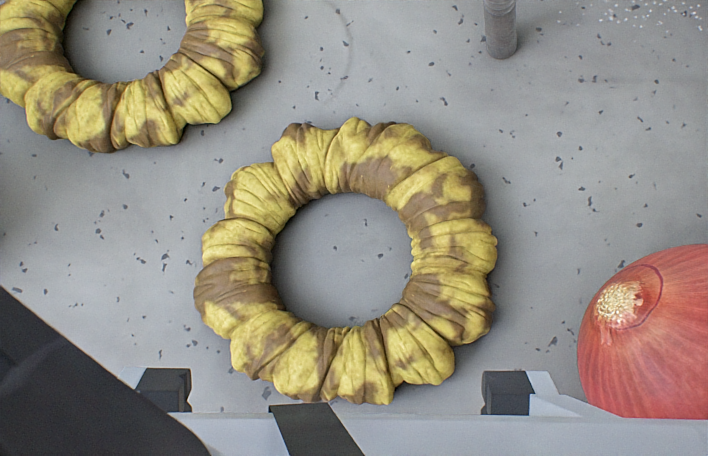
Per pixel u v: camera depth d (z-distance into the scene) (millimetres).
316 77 410
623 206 378
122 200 407
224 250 371
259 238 375
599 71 394
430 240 363
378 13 415
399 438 186
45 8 414
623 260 373
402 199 372
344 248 388
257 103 411
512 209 384
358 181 378
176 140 400
